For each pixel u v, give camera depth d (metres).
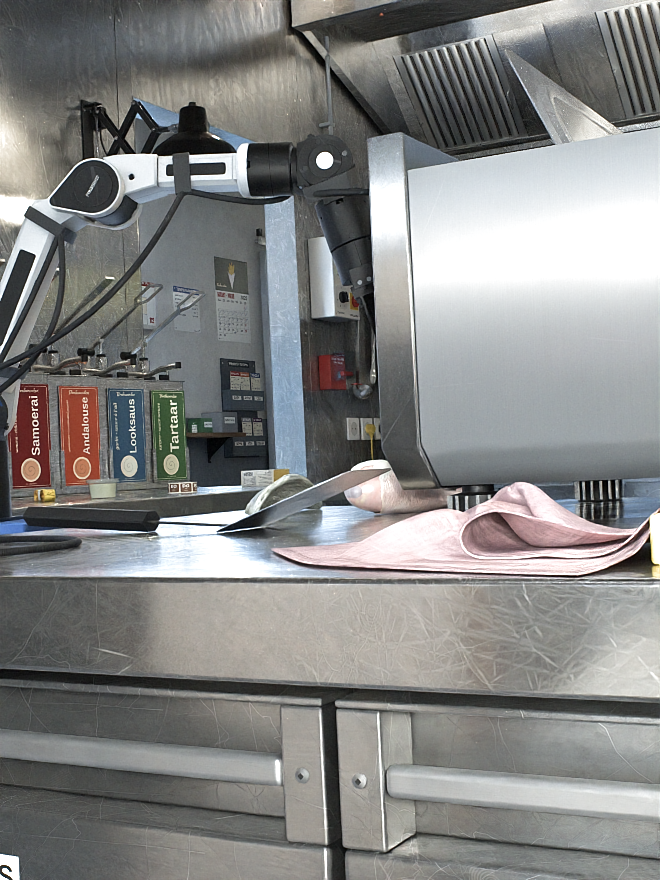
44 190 3.289
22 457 2.874
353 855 0.524
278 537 0.816
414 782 0.509
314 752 0.532
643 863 0.487
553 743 0.511
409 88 5.079
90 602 0.569
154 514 0.978
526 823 0.517
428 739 0.539
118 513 0.981
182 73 3.863
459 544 0.583
